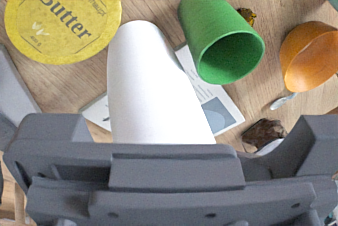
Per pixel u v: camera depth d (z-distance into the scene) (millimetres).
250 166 110
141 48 237
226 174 54
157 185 51
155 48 240
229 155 58
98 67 325
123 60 233
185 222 51
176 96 205
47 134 59
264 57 402
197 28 234
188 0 262
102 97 364
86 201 52
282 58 358
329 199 54
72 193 53
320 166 73
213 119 502
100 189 56
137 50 235
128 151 56
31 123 62
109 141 480
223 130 553
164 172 54
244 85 451
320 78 405
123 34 259
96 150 55
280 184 59
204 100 440
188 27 249
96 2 174
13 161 54
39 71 297
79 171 60
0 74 258
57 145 56
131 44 243
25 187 62
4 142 349
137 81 212
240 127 585
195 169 55
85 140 69
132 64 225
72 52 204
